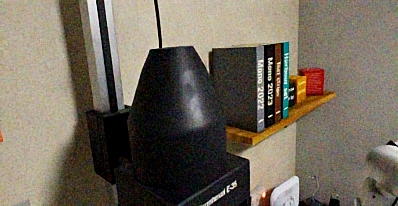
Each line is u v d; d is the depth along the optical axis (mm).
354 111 1159
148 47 694
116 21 624
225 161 364
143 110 322
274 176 1272
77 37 567
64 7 542
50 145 553
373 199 648
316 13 1197
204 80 334
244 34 978
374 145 1127
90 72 516
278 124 827
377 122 1102
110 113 506
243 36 976
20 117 510
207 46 849
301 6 1240
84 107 594
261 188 1138
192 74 323
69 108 572
